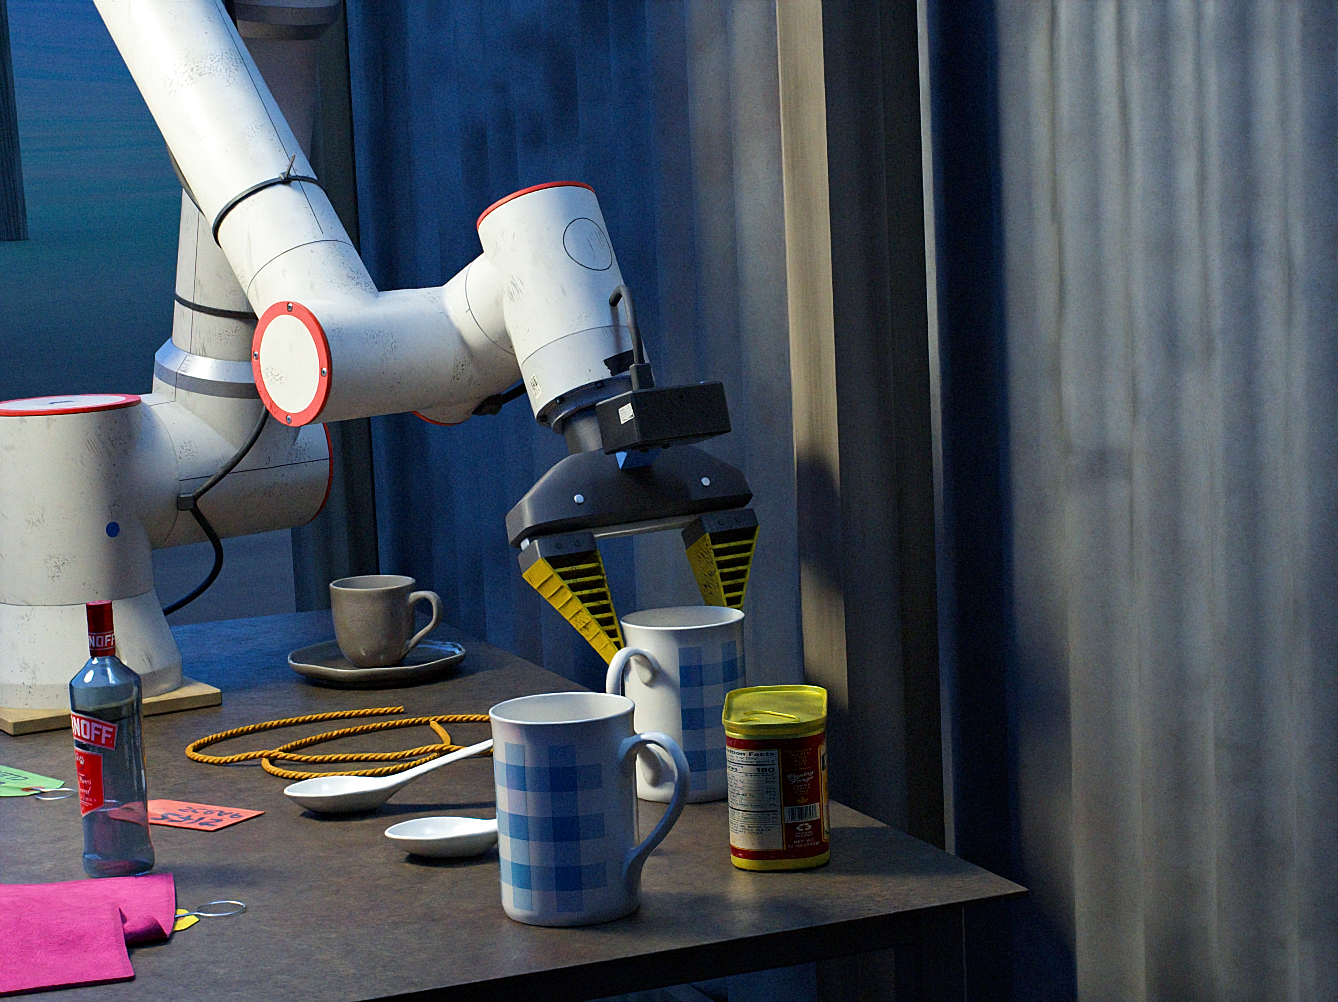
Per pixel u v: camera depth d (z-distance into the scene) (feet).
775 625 6.906
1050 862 5.792
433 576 9.433
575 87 7.847
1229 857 5.122
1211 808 5.249
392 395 5.986
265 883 5.218
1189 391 5.184
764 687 5.421
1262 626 5.021
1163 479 5.239
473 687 6.942
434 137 8.854
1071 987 5.798
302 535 9.426
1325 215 4.713
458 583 9.045
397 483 9.646
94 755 5.257
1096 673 5.523
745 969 4.853
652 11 7.191
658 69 7.200
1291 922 5.045
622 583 7.822
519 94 8.134
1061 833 5.766
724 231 6.995
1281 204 4.870
